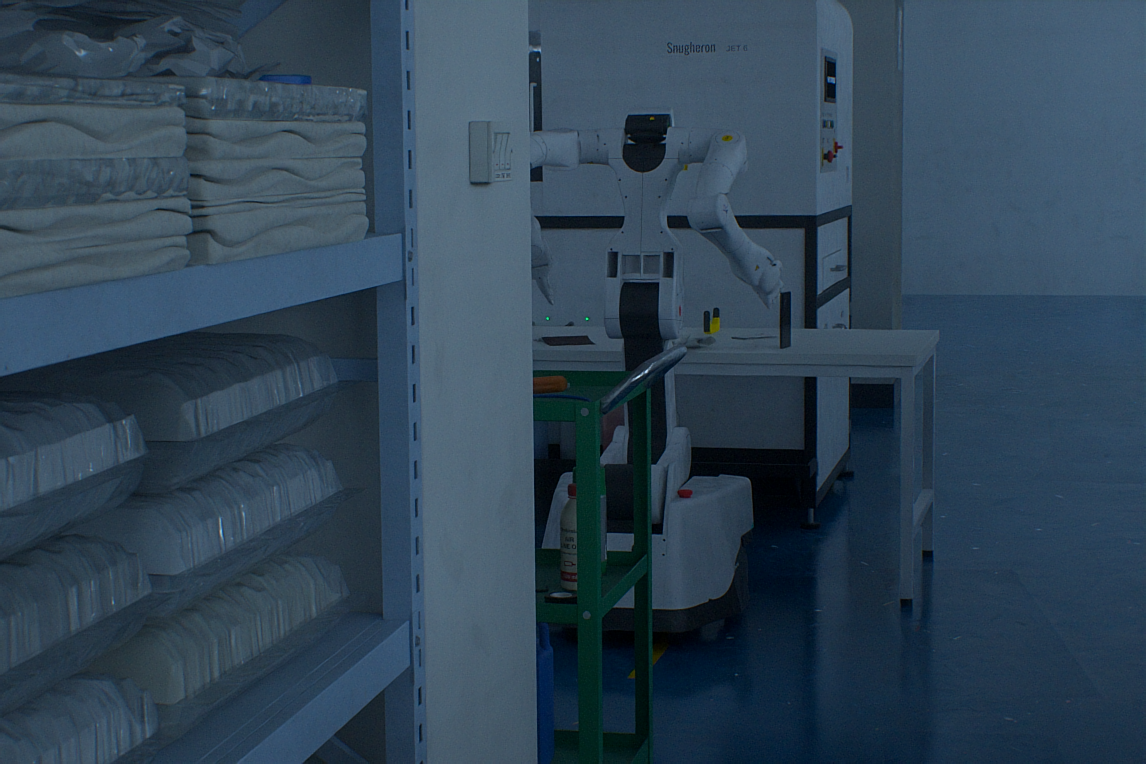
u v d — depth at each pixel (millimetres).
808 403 7190
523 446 3338
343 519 2854
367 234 2668
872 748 4624
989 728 4773
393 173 2695
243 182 2125
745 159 5733
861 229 10403
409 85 2718
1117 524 7266
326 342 2831
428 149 2818
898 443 9249
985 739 4686
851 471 8366
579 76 7244
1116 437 9366
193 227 2020
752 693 5092
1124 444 9150
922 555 6749
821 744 4658
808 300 7152
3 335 1612
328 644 2628
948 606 6018
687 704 4999
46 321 1685
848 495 7911
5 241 1598
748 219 7167
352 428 2837
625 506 5549
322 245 2344
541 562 4040
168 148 1910
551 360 6193
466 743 3043
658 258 5818
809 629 5752
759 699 5037
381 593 2853
